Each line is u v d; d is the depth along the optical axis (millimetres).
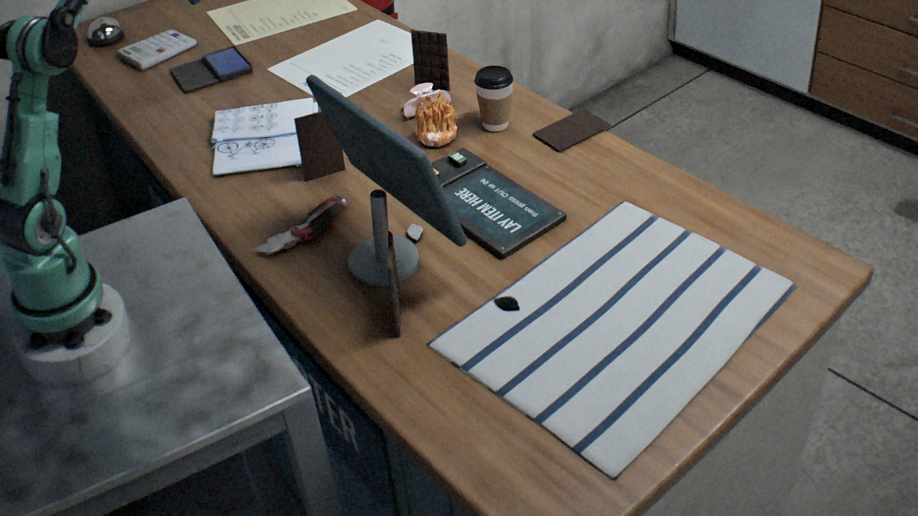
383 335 1045
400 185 1101
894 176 2845
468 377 982
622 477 846
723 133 3138
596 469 857
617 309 1079
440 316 1076
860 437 1881
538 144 1438
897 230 2583
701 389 953
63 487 774
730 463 1038
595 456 869
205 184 1336
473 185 1316
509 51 2983
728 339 1020
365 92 1603
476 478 850
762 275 1124
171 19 1909
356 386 968
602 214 1264
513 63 3016
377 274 1136
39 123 867
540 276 1141
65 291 887
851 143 3043
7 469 786
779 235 1203
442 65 1582
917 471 1772
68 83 1925
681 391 948
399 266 1151
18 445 816
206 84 1621
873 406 1963
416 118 1444
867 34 2897
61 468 796
